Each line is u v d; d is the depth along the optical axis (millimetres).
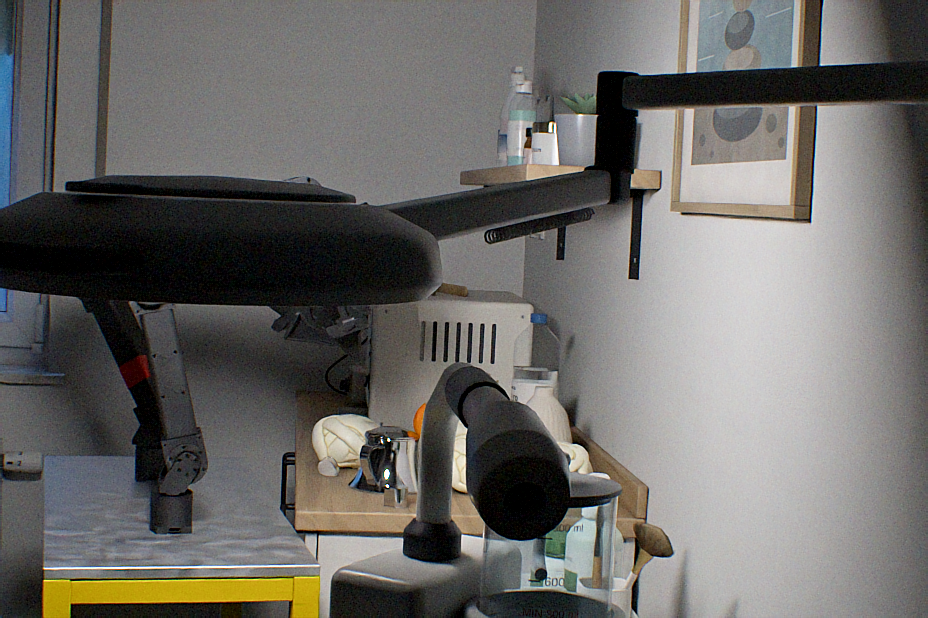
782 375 1645
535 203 1038
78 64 3382
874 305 1388
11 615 3468
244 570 1989
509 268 3525
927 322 1267
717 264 1917
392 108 3466
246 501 2403
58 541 2064
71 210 647
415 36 3458
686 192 2044
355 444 2494
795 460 1590
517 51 3486
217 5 3404
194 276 619
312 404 3274
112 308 2526
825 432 1504
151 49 3397
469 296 2921
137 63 3396
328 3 3431
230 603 2784
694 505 1980
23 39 3468
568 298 2946
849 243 1458
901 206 1332
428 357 2777
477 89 3483
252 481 2571
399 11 3449
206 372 3470
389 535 2205
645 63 2358
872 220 1400
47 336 3552
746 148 1775
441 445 1290
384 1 3444
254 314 3471
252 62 3423
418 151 3480
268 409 3493
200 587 1977
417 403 2782
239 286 623
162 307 2123
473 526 2205
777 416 1656
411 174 3483
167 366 2129
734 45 1837
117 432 3460
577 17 2957
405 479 2340
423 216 898
